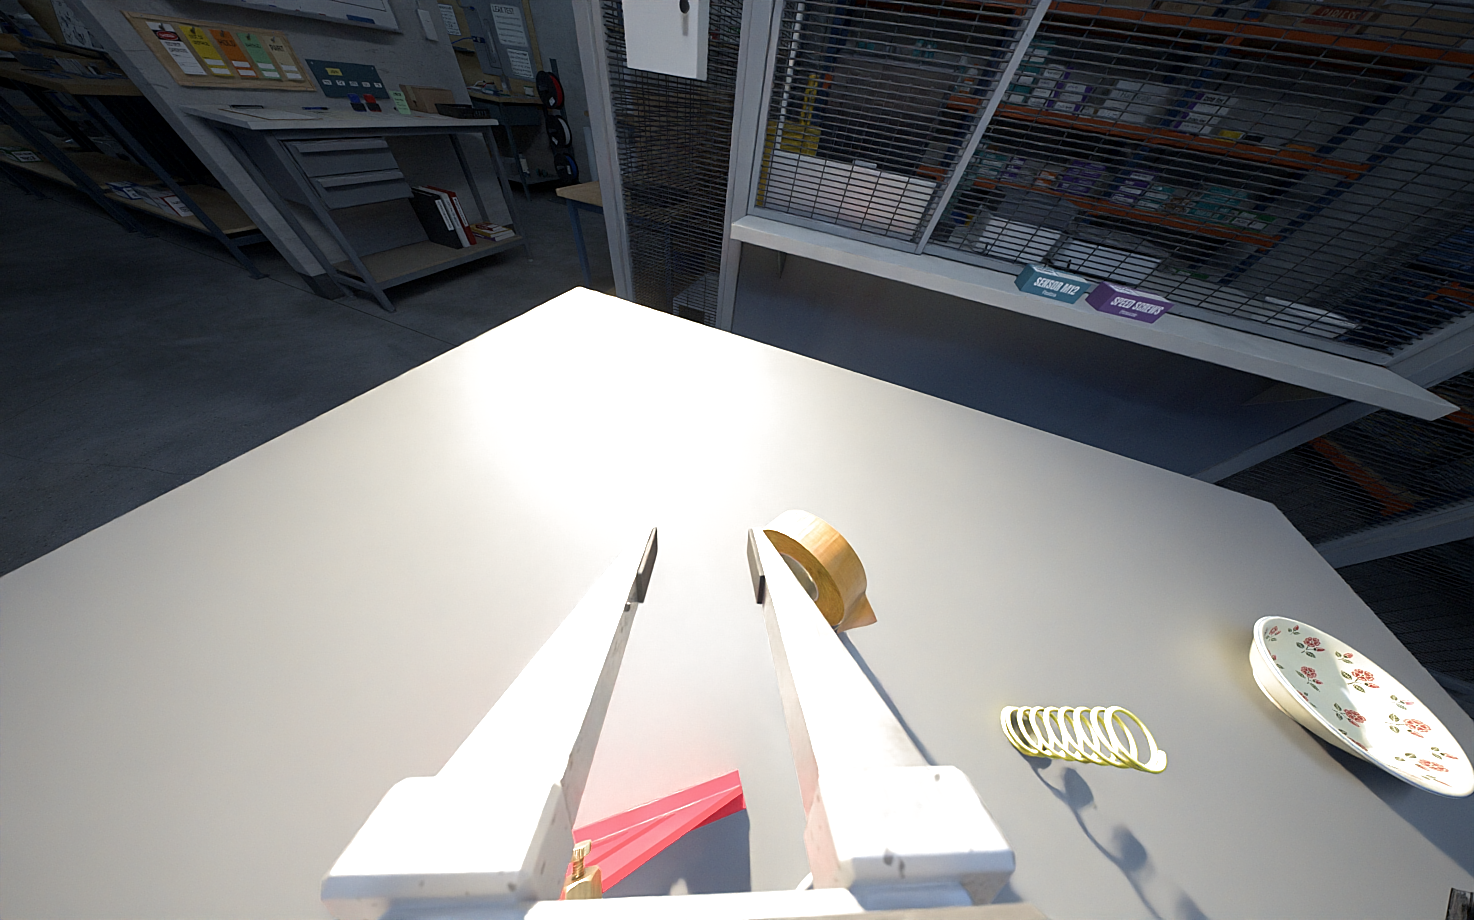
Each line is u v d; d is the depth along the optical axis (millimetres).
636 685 320
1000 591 430
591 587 375
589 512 437
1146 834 290
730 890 244
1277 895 274
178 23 1377
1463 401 1737
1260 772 330
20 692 268
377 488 425
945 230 1015
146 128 2334
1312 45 533
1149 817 298
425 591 353
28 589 313
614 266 1260
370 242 2184
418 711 289
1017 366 997
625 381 630
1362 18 1759
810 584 368
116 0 1263
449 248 2371
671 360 694
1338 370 697
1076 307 764
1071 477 595
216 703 278
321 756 265
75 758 249
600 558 398
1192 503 587
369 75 1915
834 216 955
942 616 399
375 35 1888
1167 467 1040
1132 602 442
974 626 396
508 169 4022
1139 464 644
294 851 233
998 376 1037
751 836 263
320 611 330
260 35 1556
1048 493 561
